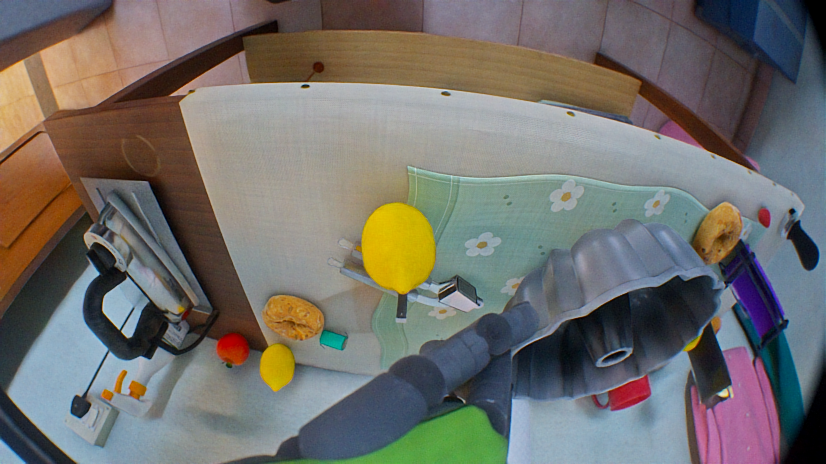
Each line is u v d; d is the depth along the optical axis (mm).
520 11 688
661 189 176
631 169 181
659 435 285
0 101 1375
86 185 347
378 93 222
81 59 1090
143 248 359
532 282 239
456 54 618
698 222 174
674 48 516
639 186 186
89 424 419
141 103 272
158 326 409
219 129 255
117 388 419
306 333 407
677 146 162
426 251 208
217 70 1043
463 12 746
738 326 338
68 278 763
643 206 193
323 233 308
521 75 601
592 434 360
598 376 264
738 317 357
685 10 410
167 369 568
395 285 206
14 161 926
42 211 721
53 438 403
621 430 339
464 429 70
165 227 358
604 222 218
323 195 277
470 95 216
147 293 370
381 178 252
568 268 205
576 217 224
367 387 89
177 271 407
